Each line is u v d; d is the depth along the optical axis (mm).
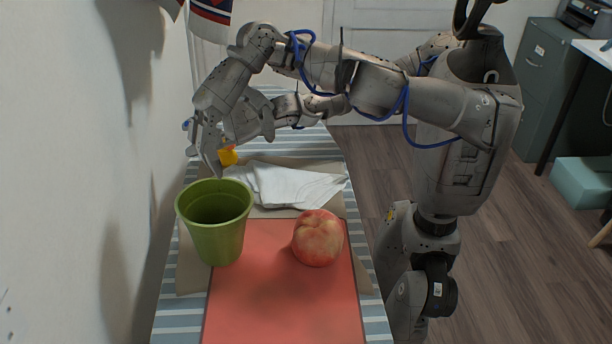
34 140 458
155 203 954
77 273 553
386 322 636
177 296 659
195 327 619
